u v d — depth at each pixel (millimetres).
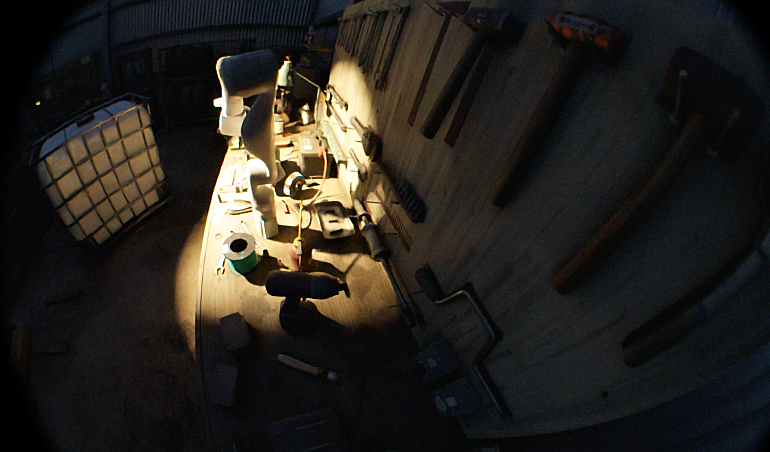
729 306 83
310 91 1908
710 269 107
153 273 1256
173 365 953
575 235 257
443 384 577
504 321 381
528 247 326
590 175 225
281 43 3061
